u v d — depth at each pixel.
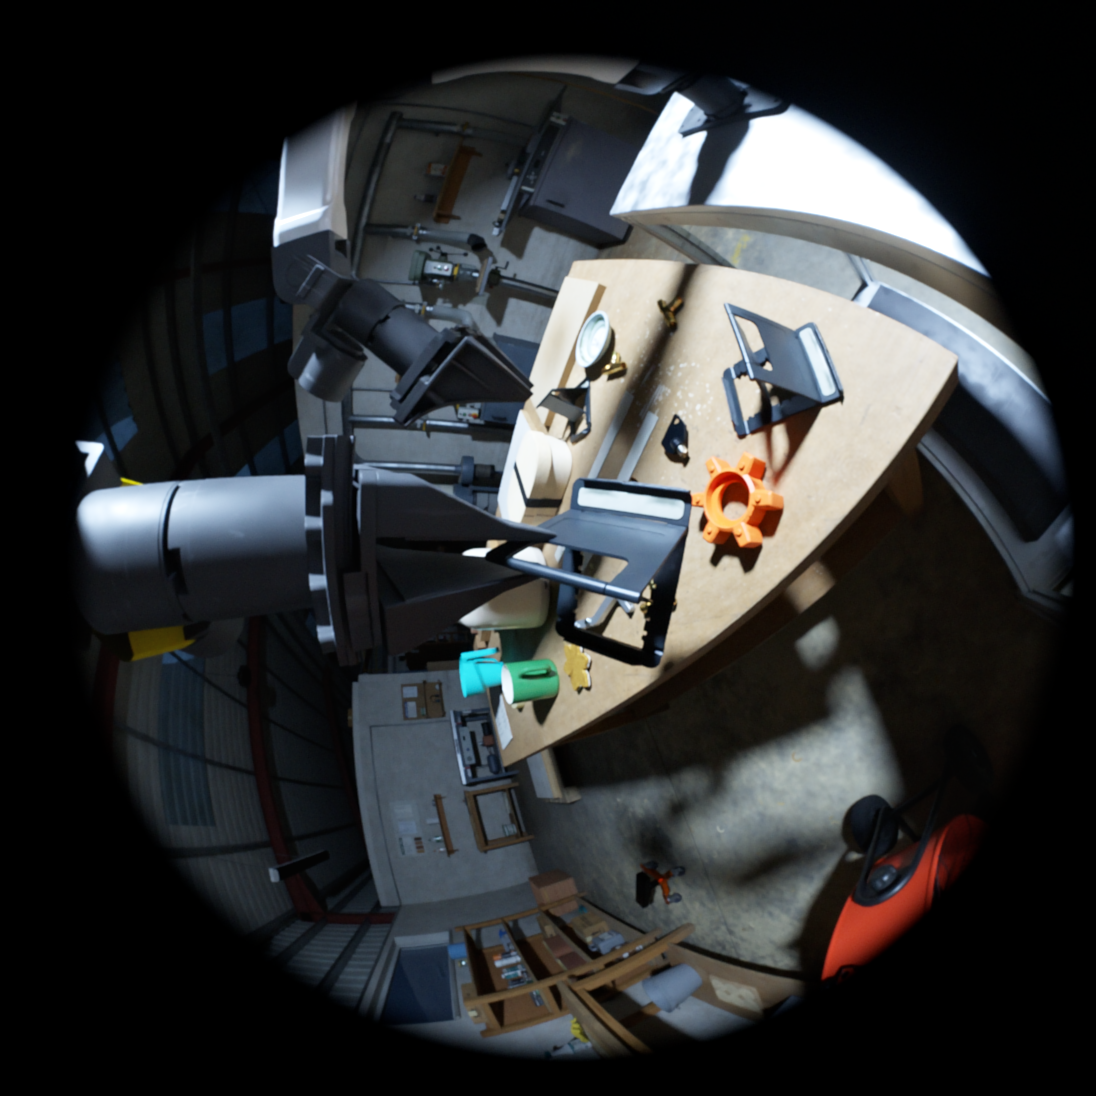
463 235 1.441
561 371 0.517
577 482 0.176
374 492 0.079
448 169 0.973
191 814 0.953
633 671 0.363
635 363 0.350
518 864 3.531
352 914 1.805
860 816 0.420
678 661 0.296
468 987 0.676
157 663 1.392
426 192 1.158
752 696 1.004
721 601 0.251
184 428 2.033
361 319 0.184
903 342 0.091
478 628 0.559
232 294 1.819
